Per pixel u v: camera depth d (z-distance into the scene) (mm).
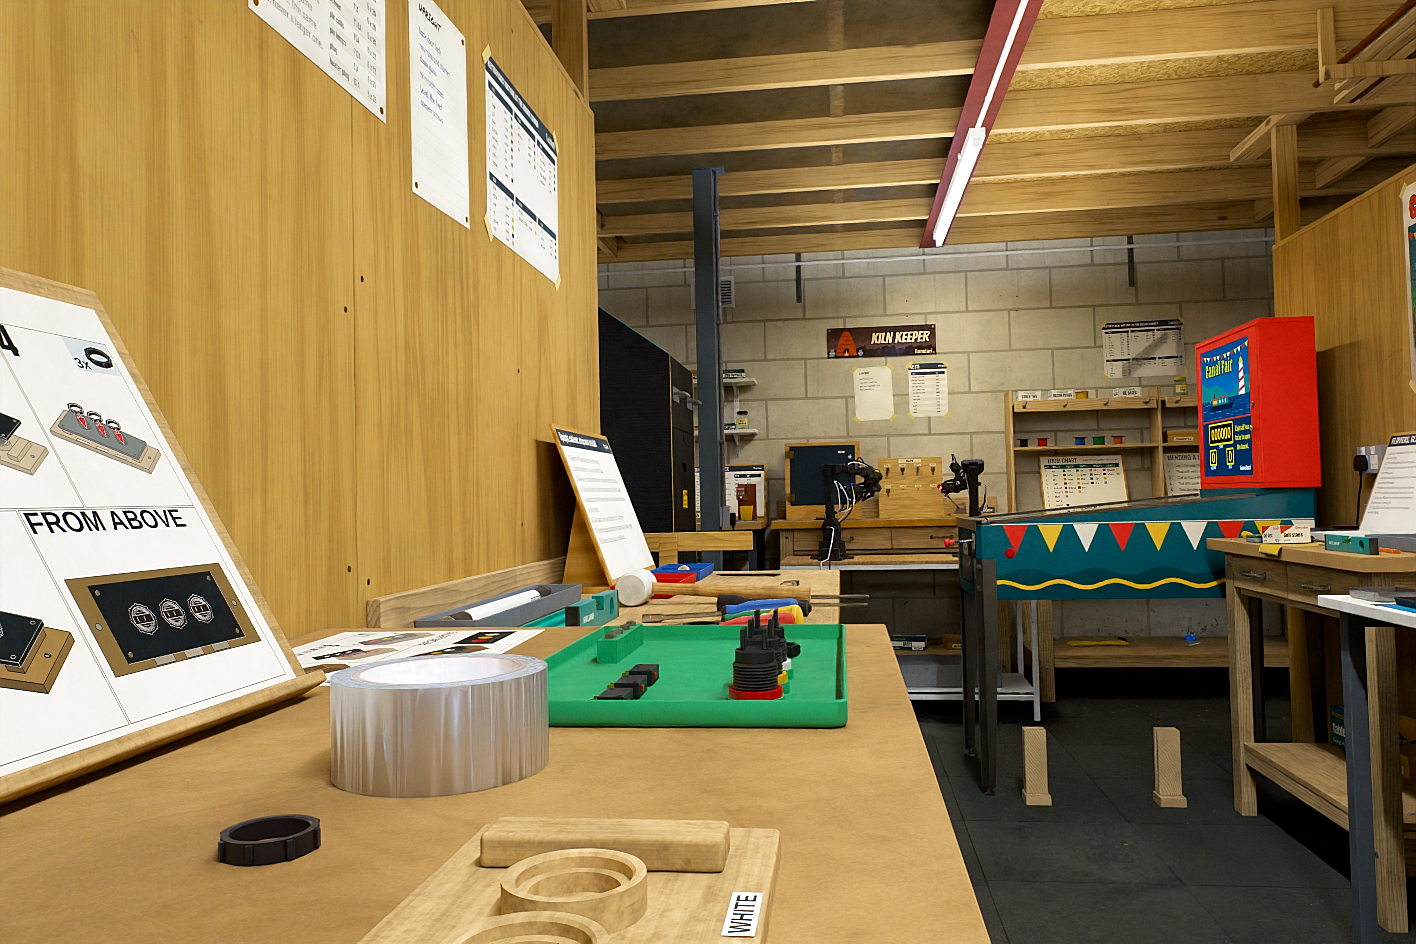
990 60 3219
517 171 1818
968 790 3511
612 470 2237
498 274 1703
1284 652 4853
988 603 3456
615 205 5060
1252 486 3437
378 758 456
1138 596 3398
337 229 1156
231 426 944
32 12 722
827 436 5716
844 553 4793
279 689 646
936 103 3835
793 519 5465
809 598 1610
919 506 5442
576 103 2257
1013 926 2407
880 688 682
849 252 5728
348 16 1195
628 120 3928
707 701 575
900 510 5454
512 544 1737
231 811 439
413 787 453
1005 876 2720
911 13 3108
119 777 500
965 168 4092
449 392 1475
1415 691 3018
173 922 322
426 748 454
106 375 687
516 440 1774
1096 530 3421
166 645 592
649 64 3430
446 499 1453
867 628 988
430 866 367
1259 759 3058
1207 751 3952
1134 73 3726
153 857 383
